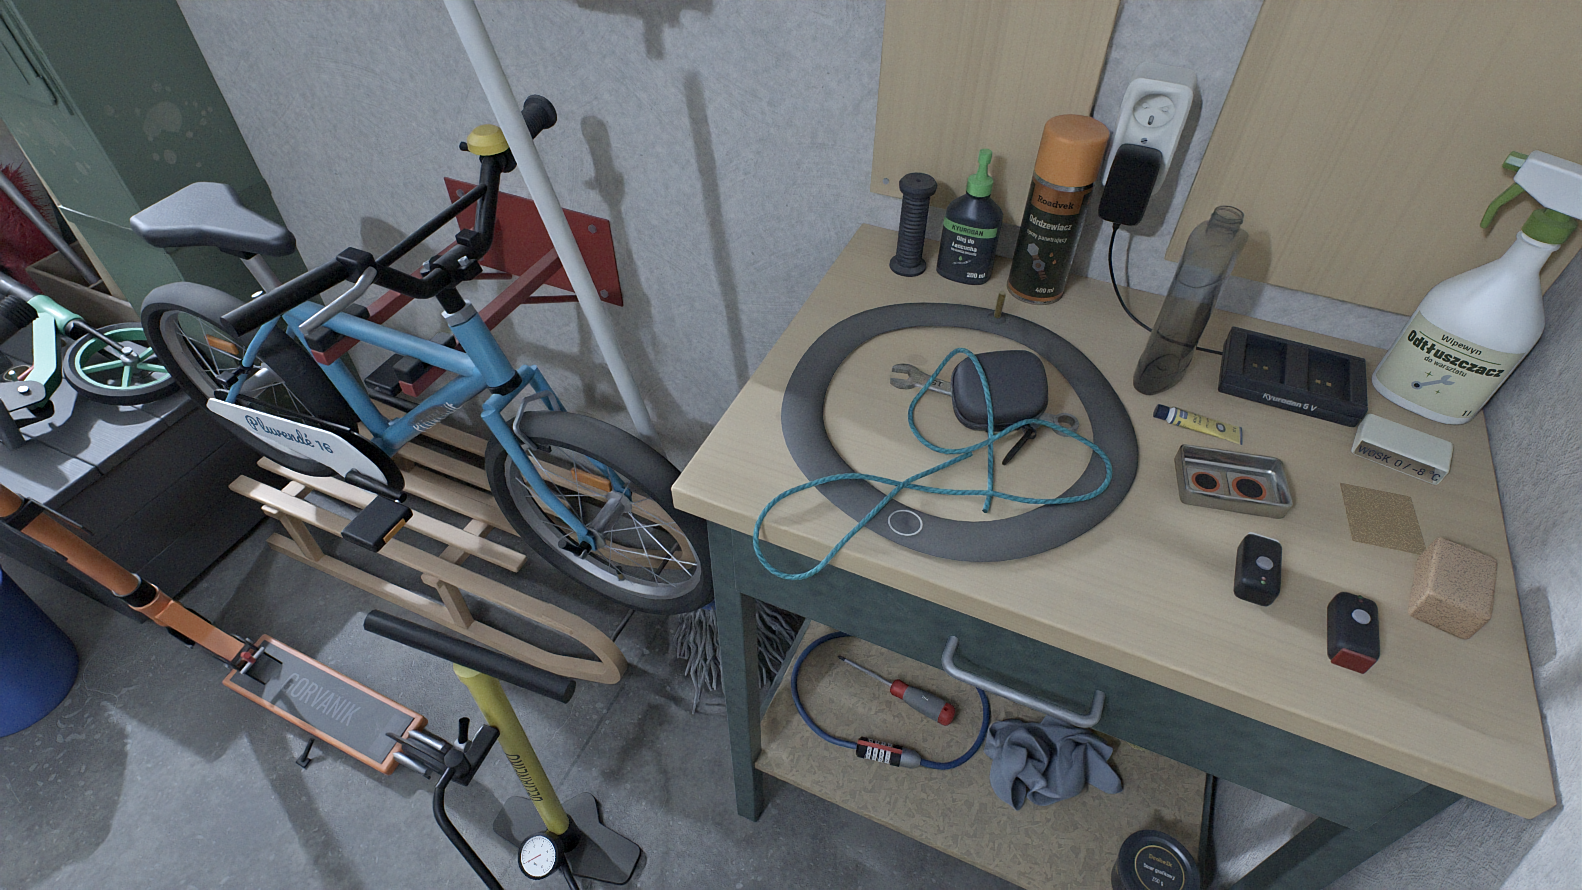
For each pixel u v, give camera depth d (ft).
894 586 2.355
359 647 5.261
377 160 4.534
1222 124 2.676
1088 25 2.644
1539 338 2.599
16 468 4.683
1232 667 2.098
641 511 5.127
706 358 4.515
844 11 2.979
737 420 2.687
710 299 4.206
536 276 4.061
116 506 4.896
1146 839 3.605
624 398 3.429
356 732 4.712
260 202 5.095
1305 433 2.676
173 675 5.114
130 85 4.262
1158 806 3.933
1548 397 2.449
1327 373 2.810
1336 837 2.465
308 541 5.462
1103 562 2.317
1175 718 2.296
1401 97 2.436
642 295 4.390
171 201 3.561
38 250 6.147
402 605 5.438
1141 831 3.622
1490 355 2.504
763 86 3.303
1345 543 2.372
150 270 4.906
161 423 4.973
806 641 4.518
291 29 4.145
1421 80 2.390
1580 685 1.946
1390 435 2.572
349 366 6.106
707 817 4.569
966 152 3.088
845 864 4.411
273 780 4.680
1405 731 1.986
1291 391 2.689
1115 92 2.792
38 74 3.992
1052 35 2.706
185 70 4.480
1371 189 2.626
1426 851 2.320
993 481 2.519
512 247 4.528
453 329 3.244
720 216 3.826
